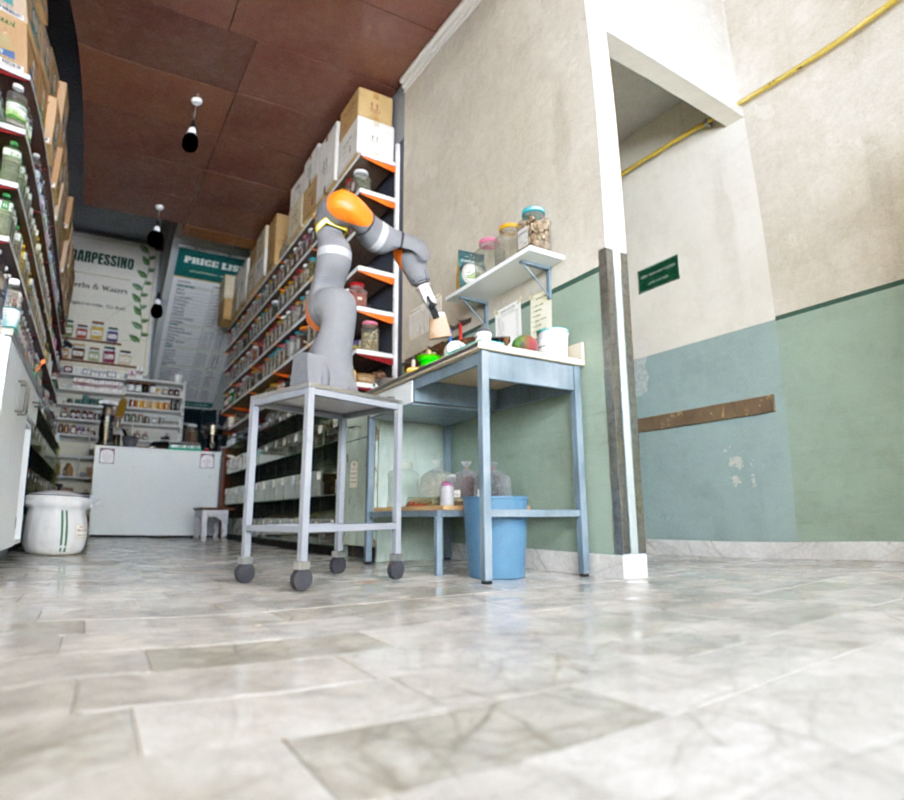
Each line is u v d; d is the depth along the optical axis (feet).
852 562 8.036
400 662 3.117
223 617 4.467
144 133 15.737
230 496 20.118
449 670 2.952
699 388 11.066
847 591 5.219
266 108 15.025
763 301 10.101
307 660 3.149
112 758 1.747
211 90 14.205
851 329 8.737
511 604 5.123
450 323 11.155
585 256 8.125
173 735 1.952
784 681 2.532
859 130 8.802
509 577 7.058
